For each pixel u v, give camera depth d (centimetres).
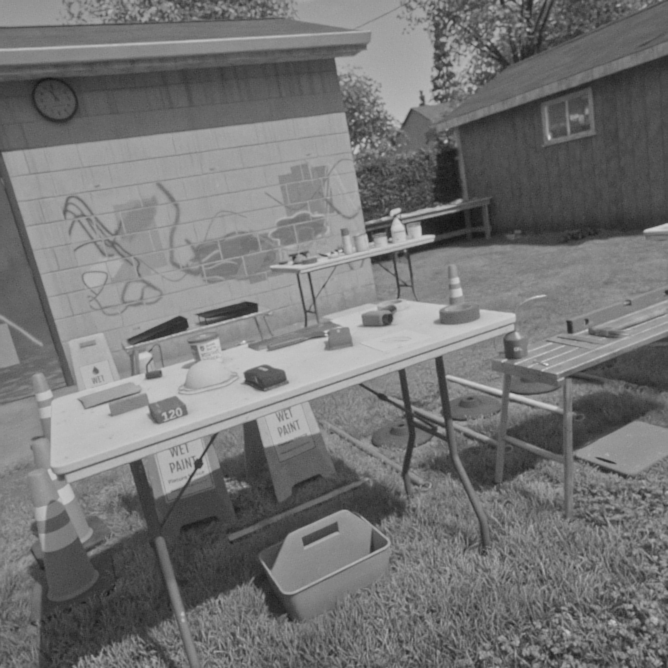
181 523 219.2
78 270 499.8
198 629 163.9
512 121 914.8
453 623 151.4
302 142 575.7
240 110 544.7
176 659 154.0
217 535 217.3
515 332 196.3
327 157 589.5
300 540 171.0
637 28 773.9
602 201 808.3
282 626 159.6
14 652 170.3
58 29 574.7
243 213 557.8
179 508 219.5
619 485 196.4
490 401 286.8
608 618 144.1
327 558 176.0
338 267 610.5
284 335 186.4
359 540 180.4
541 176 891.9
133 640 160.6
